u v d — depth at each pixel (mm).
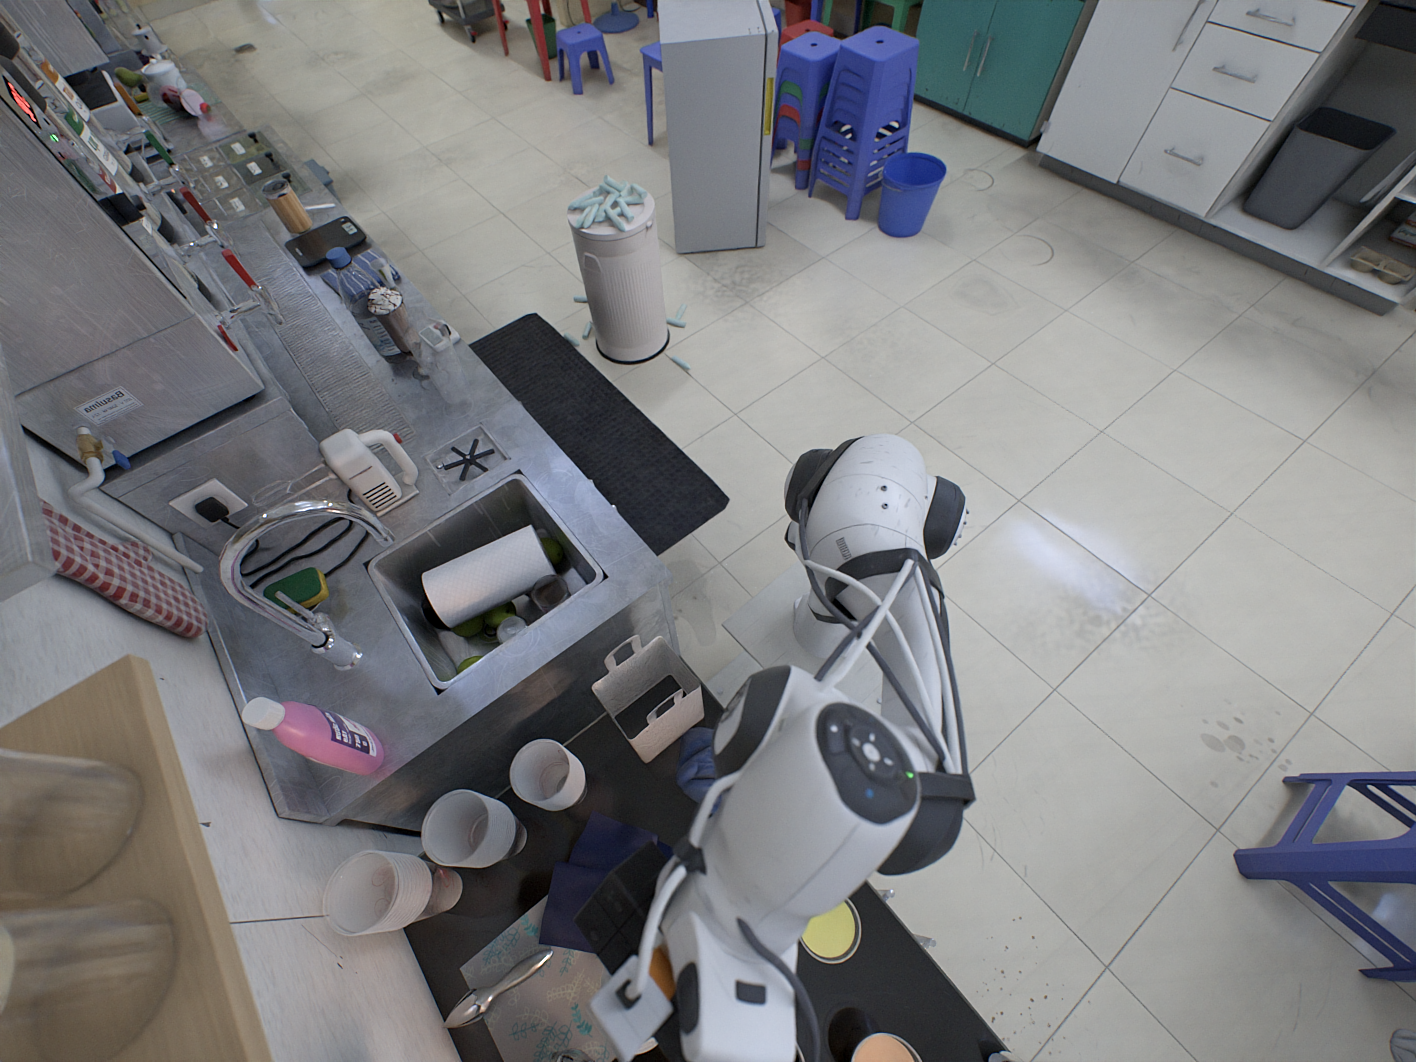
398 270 1593
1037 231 2869
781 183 3213
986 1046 809
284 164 1944
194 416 979
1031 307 2608
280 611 865
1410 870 1180
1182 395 2308
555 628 1039
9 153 674
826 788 297
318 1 5013
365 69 4277
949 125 3399
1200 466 2141
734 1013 318
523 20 4538
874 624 432
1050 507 2095
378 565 1142
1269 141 2438
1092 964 1445
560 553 1302
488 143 3631
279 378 1409
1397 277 2360
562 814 991
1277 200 2555
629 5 4553
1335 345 2387
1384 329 2413
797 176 3121
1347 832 1549
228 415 1013
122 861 325
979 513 2101
